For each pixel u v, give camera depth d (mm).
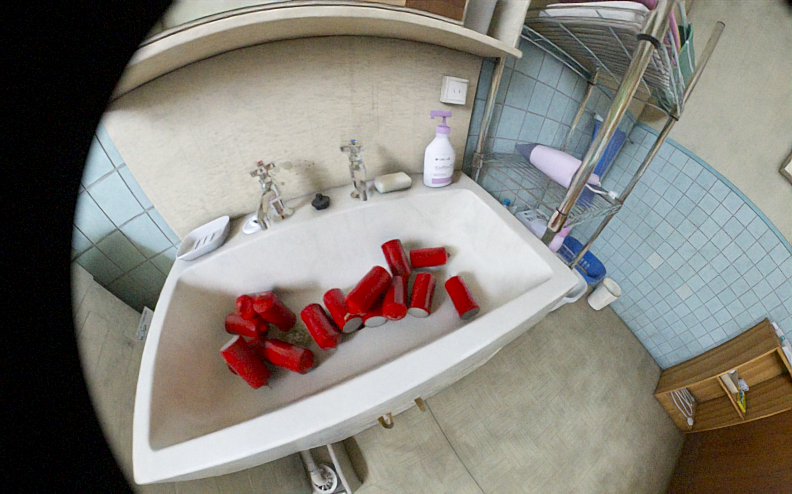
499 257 438
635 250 1186
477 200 453
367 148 348
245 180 214
